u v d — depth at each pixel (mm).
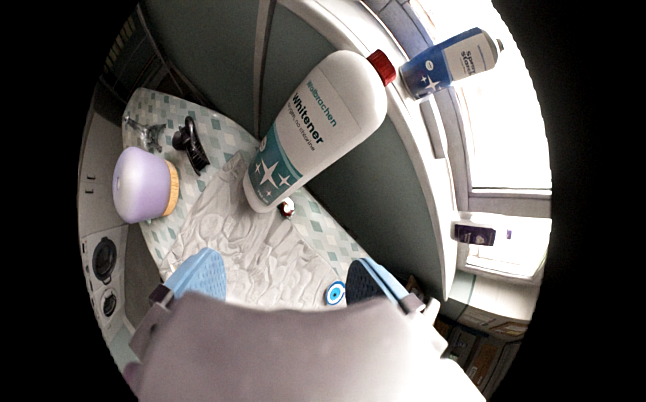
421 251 387
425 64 96
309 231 283
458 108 143
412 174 219
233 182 222
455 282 449
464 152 187
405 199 285
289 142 137
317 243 290
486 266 248
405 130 147
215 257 66
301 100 121
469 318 358
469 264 371
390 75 94
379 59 88
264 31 142
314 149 131
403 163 220
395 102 132
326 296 286
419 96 140
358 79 93
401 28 123
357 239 903
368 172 322
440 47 63
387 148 226
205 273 52
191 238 186
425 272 481
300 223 275
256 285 239
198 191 195
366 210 487
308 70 200
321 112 115
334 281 299
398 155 217
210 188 204
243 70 282
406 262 575
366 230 647
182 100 161
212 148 204
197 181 193
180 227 176
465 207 261
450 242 284
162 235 153
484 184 170
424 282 588
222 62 282
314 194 757
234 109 562
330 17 94
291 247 267
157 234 146
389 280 60
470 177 201
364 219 562
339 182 472
